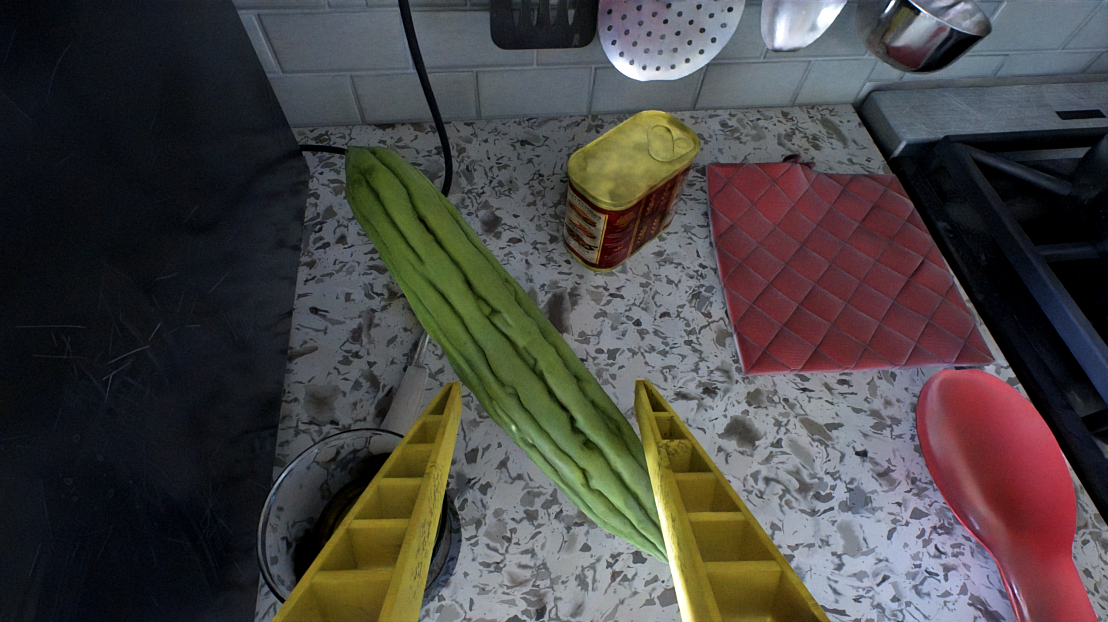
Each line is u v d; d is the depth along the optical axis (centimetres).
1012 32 50.6
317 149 46.9
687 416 37.1
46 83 17.6
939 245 46.9
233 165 30.4
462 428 35.6
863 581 32.5
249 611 27.6
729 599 12.1
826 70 51.3
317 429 35.0
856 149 52.1
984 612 32.0
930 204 48.4
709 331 40.6
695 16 39.1
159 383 22.0
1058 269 47.6
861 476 35.7
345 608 11.8
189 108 26.3
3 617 14.5
